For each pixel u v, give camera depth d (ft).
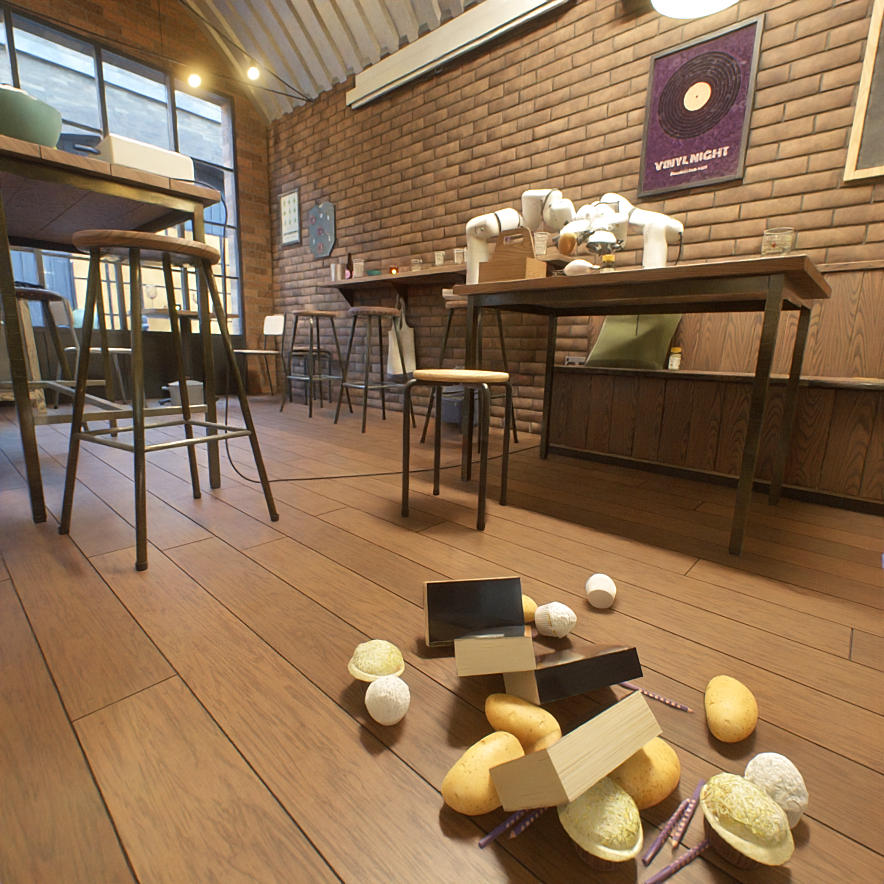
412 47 10.480
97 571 3.526
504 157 9.499
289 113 14.169
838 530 4.795
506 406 5.057
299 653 2.654
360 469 6.633
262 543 4.095
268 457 7.180
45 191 4.827
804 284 4.176
